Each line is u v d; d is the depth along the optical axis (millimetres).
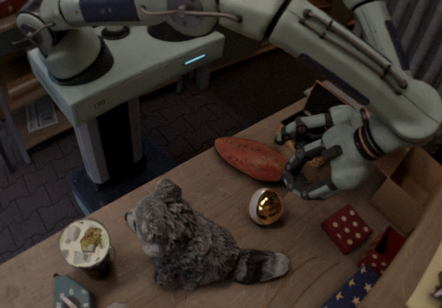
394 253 680
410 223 715
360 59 377
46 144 1868
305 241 706
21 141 1609
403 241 644
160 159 1589
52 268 579
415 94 383
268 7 378
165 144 2003
